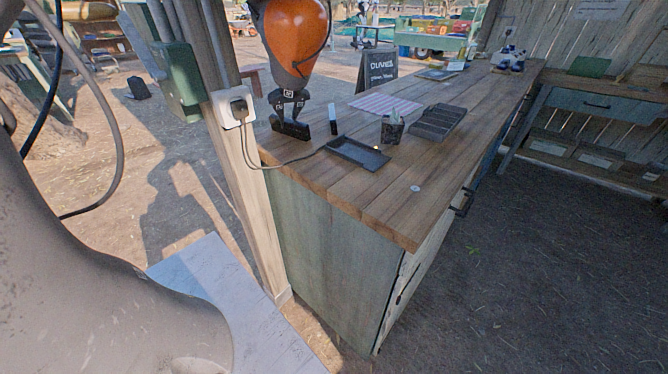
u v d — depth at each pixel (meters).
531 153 2.004
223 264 0.444
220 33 0.499
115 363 0.182
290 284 1.253
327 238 0.712
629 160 1.952
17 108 2.001
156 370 0.220
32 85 3.221
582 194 1.981
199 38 0.474
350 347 1.086
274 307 0.383
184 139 2.673
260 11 0.470
